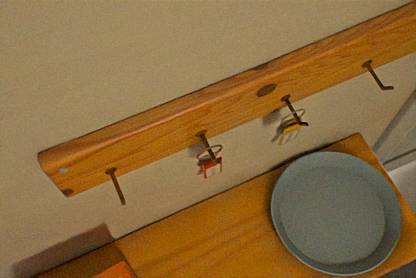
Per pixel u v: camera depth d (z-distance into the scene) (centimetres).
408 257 71.0
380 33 48.2
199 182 67.7
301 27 44.4
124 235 73.0
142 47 36.8
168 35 36.9
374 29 48.0
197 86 45.2
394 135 85.7
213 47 40.9
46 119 39.5
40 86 35.7
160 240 72.0
